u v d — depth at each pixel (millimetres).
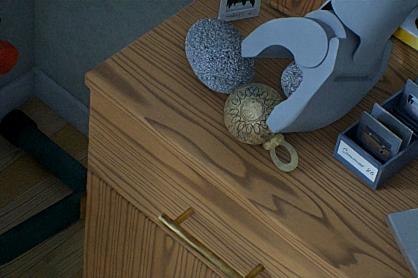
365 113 1130
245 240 1159
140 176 1237
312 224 1097
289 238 1092
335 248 1082
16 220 2028
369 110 1209
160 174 1206
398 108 1198
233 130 1132
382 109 1137
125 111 1176
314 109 1053
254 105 1117
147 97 1181
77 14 1985
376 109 1143
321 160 1153
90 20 1966
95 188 1326
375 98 1222
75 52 2059
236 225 1155
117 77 1195
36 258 1979
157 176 1212
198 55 1177
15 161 2116
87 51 2029
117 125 1213
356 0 1000
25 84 2177
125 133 1210
